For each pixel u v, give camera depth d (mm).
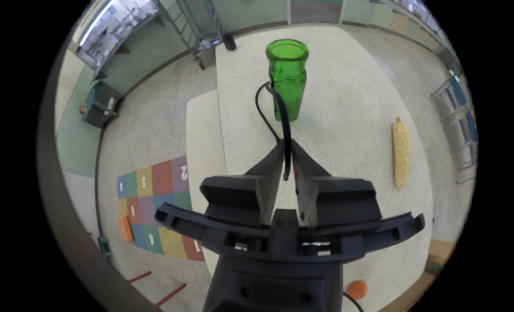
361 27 1270
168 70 1581
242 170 295
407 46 1030
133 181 1143
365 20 1115
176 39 1287
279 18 1328
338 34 378
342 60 334
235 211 61
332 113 294
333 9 1087
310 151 280
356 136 268
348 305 136
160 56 1431
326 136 282
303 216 74
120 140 1419
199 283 751
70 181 711
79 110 1003
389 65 990
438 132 628
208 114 684
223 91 367
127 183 1159
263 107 328
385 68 989
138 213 1024
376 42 1129
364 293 115
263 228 61
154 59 1427
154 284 759
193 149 643
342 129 279
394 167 226
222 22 1269
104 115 1516
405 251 144
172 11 863
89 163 1260
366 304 114
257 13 1223
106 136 1622
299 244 51
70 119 782
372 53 1077
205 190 58
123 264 867
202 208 555
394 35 1151
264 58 381
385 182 224
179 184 1022
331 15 1203
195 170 611
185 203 968
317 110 302
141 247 909
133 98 1639
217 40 1154
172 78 1477
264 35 426
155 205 1011
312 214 51
